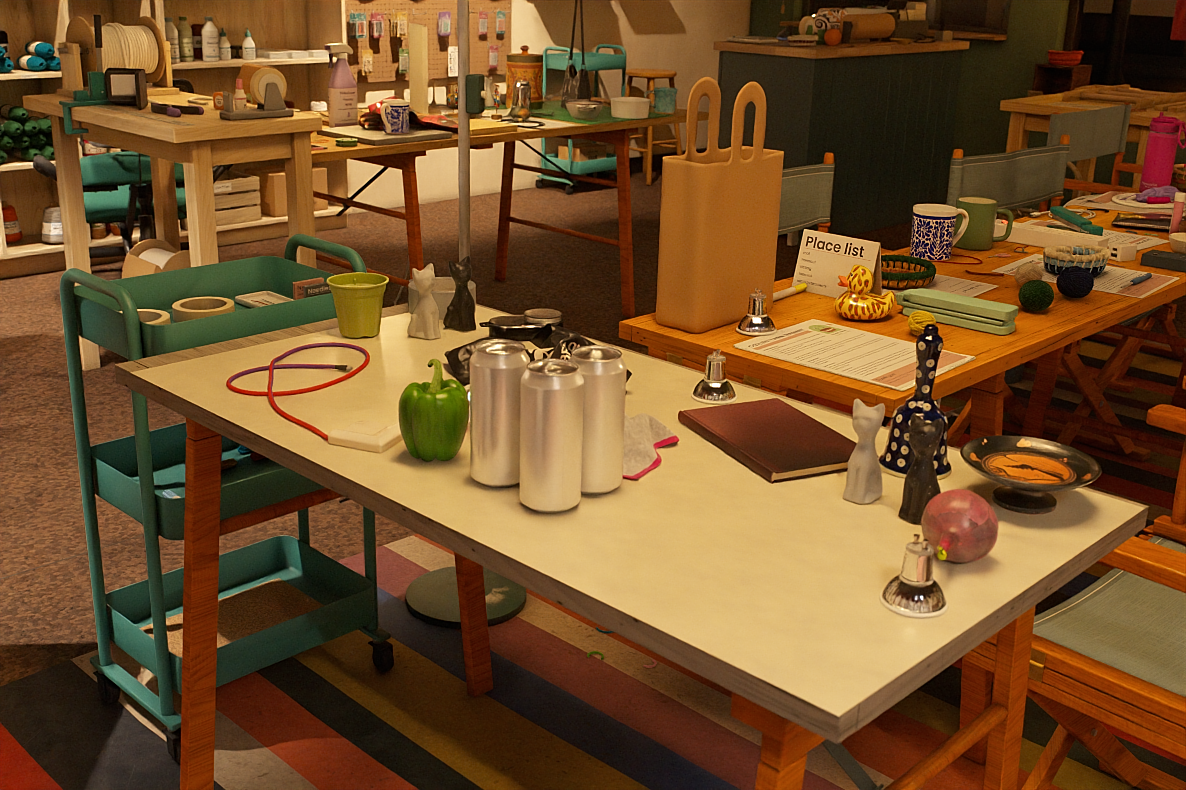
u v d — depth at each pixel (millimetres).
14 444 3509
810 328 2014
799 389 1811
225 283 2350
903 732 2310
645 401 1728
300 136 3572
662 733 2287
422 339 1975
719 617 1169
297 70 6223
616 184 4804
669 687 2431
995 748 1558
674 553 1291
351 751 2211
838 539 1333
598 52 7544
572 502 1372
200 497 1848
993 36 7295
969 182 3348
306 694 2376
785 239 6340
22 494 3196
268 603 2439
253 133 3431
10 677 2404
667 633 1143
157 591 2087
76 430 2162
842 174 6285
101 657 2300
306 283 2188
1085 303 2219
